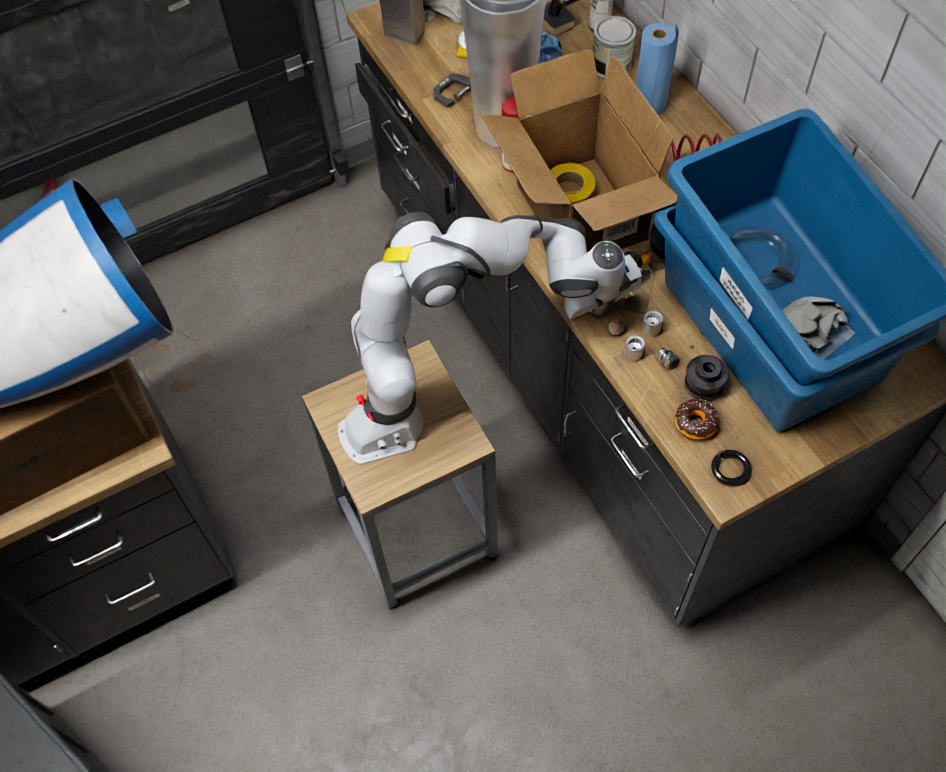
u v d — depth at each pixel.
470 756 3.054
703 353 2.666
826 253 2.587
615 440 2.897
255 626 3.273
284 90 3.696
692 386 2.566
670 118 3.080
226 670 3.206
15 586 2.693
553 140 2.871
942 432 2.799
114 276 2.127
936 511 2.973
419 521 3.436
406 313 2.331
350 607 3.295
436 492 3.487
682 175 2.385
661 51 2.876
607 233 2.752
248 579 3.353
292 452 3.580
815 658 3.165
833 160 2.445
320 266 3.978
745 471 2.478
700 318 2.648
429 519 3.438
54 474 2.489
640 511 2.971
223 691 3.173
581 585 3.307
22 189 3.463
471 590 3.311
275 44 3.526
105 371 2.375
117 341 2.183
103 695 3.178
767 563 3.066
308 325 3.843
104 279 2.126
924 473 2.968
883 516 3.252
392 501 2.693
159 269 3.996
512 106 2.819
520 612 3.269
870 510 3.220
